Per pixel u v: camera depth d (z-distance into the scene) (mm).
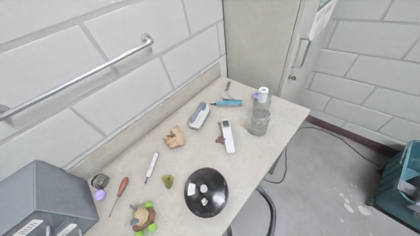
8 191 426
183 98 864
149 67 656
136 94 671
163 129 788
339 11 969
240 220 1185
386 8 833
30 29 386
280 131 647
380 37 914
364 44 981
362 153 1343
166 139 687
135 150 729
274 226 1095
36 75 430
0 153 451
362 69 1066
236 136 673
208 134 710
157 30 610
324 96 1373
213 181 509
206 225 473
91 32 471
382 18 865
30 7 371
